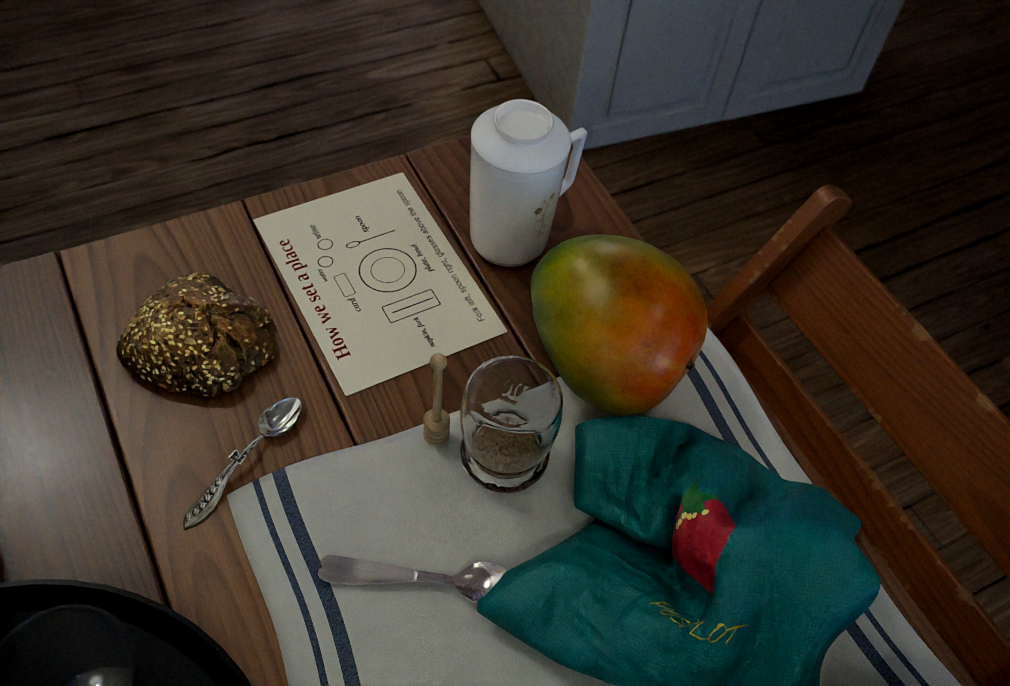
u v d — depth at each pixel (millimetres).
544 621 646
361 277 838
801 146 2139
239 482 715
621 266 721
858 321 878
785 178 2073
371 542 695
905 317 849
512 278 854
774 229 1979
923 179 2112
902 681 671
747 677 608
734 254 1928
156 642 636
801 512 652
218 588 666
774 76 2106
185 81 2081
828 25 2040
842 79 2205
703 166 2071
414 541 699
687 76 2001
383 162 925
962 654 805
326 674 638
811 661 595
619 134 2066
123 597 636
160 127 1991
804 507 668
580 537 690
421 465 735
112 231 1817
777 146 2132
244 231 858
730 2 1888
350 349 792
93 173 1899
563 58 1943
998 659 786
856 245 1974
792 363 1779
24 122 1964
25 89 2022
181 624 629
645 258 731
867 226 2009
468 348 805
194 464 720
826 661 674
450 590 680
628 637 619
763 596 608
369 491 719
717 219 1981
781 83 2143
